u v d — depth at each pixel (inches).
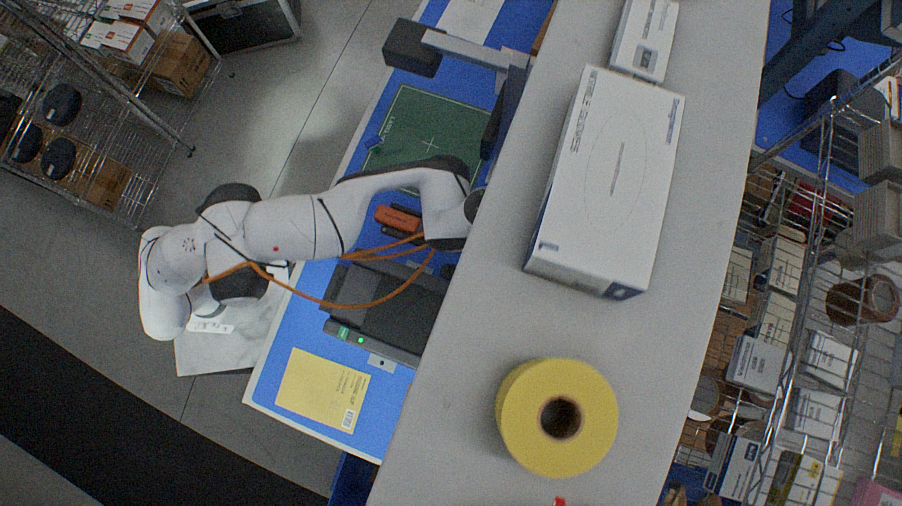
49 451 74.86
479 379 21.44
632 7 24.05
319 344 46.02
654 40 23.60
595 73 20.83
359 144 50.23
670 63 24.72
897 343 26.30
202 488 74.28
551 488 20.40
